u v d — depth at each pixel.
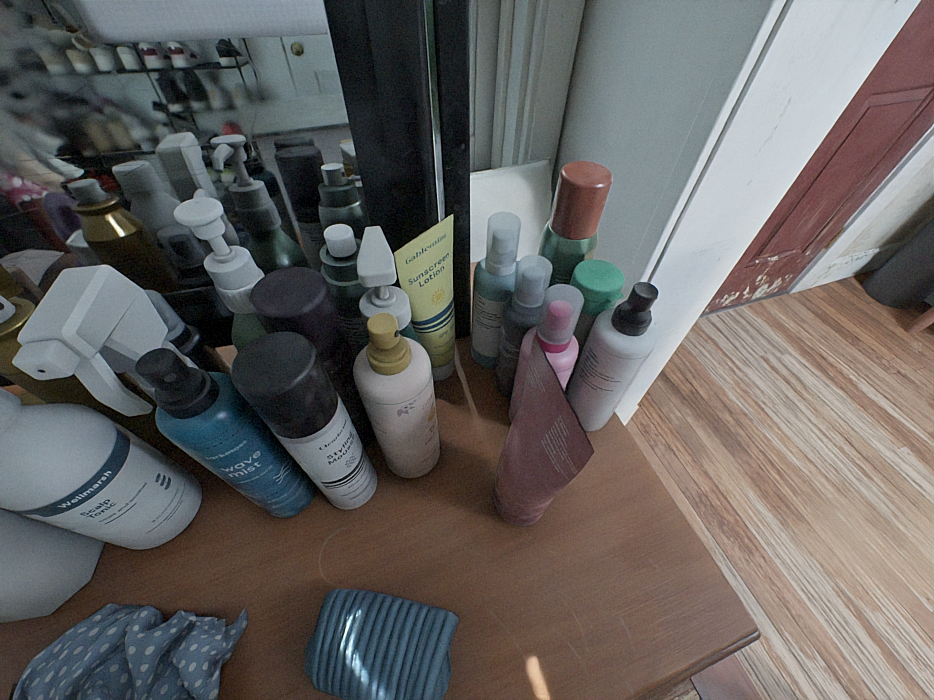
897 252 1.596
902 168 1.252
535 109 0.689
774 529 1.070
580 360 0.310
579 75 0.663
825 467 1.188
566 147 0.752
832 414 1.308
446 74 0.245
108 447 0.225
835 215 1.356
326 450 0.228
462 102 0.259
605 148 0.648
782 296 1.675
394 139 0.263
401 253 0.263
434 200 0.303
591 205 0.273
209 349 0.304
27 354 0.164
